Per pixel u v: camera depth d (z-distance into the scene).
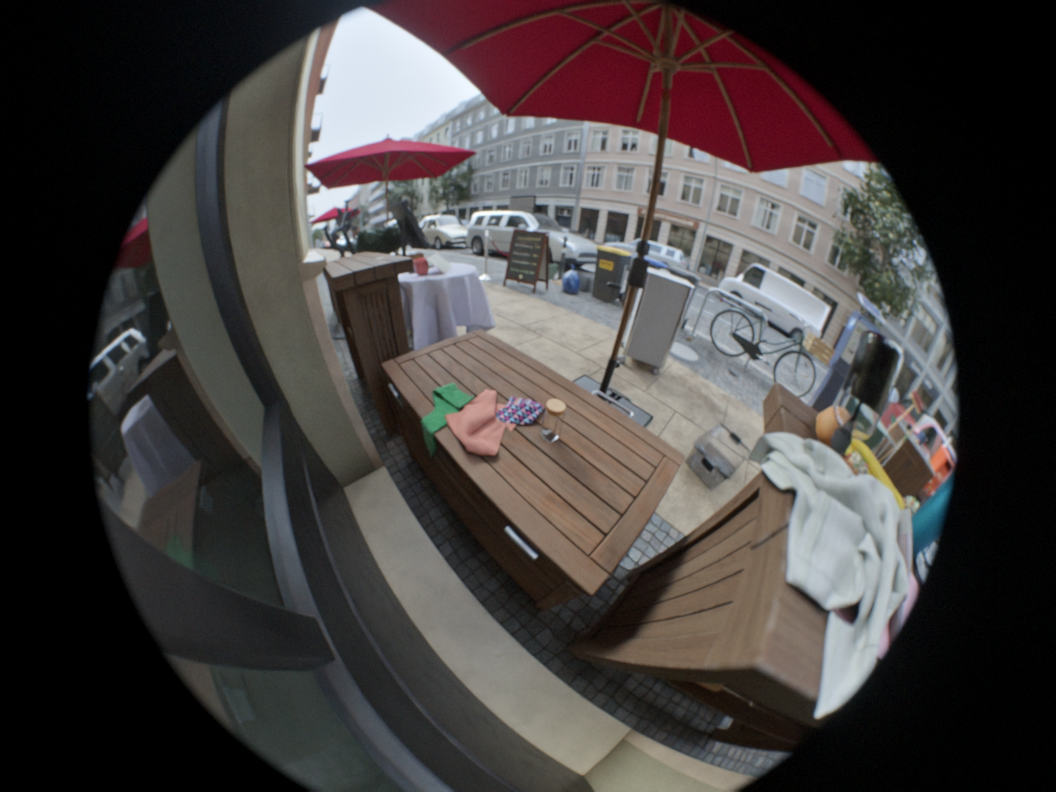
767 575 0.109
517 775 0.138
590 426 0.723
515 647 0.640
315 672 0.149
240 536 0.500
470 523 0.847
